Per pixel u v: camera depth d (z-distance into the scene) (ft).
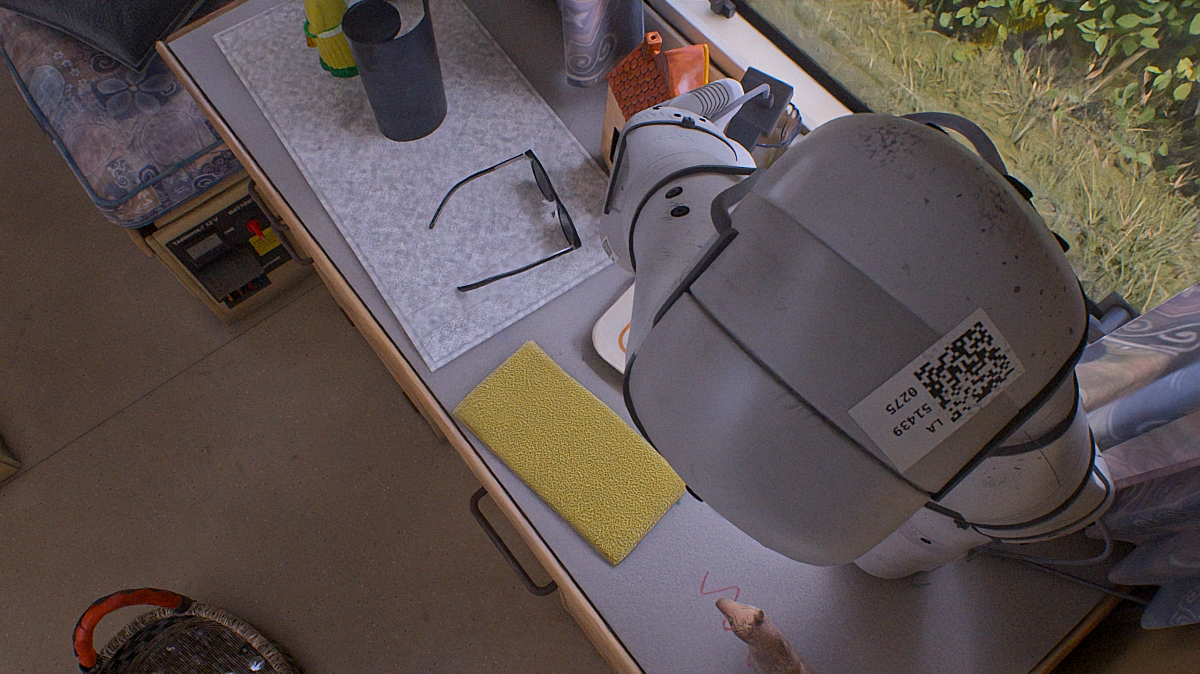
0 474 5.503
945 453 0.644
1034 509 1.219
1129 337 2.024
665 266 1.046
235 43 3.600
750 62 2.991
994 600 2.651
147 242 4.921
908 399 0.609
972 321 0.590
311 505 5.469
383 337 3.047
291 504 5.473
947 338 0.594
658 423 0.681
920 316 0.593
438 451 5.603
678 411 0.664
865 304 0.602
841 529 0.652
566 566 2.712
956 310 0.589
